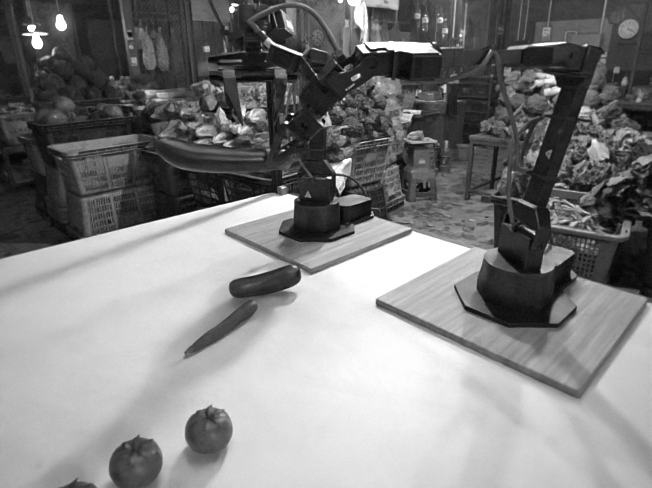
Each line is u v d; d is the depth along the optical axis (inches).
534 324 29.21
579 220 70.15
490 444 20.97
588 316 30.42
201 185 111.51
